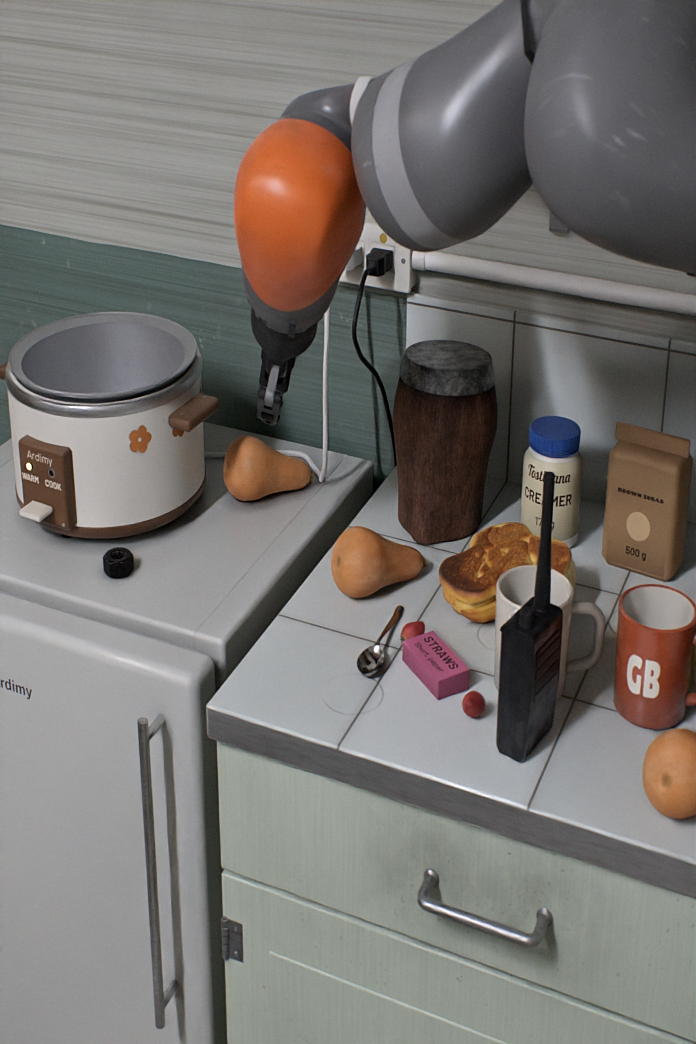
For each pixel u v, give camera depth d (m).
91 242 1.999
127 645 1.518
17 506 1.765
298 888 1.465
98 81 1.907
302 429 1.949
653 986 1.311
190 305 1.962
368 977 1.464
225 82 1.825
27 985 1.751
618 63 0.989
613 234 1.024
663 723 1.383
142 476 1.652
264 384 1.551
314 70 1.765
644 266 1.666
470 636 1.526
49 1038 1.767
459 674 1.431
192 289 1.952
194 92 1.849
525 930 1.354
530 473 1.651
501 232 1.729
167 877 1.579
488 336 1.769
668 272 1.656
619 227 1.017
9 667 1.578
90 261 2.011
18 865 1.683
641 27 0.996
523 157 1.149
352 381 1.890
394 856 1.394
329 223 1.282
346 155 1.318
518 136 1.139
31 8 1.914
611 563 1.644
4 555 1.665
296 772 1.414
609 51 0.992
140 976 1.654
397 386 1.688
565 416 1.760
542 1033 1.387
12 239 2.058
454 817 1.334
